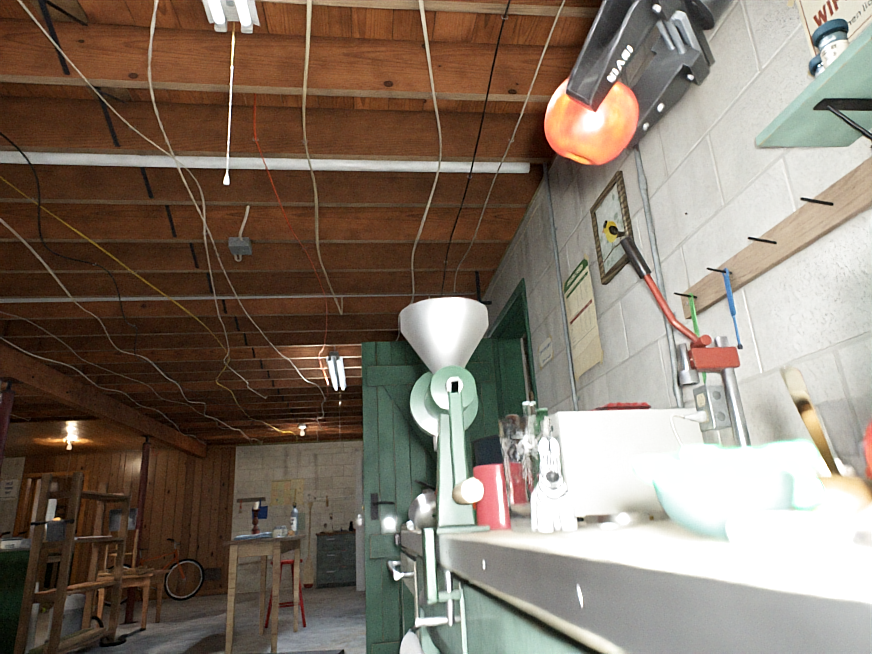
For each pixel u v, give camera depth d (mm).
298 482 10621
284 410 8229
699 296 1496
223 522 10278
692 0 423
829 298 1118
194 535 10168
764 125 1286
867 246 1036
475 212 3501
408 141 2647
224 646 5263
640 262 1332
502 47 2350
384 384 3786
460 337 902
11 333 4581
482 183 3095
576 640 409
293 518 5971
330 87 2204
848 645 127
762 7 1291
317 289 4103
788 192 1216
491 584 481
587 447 1422
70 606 5875
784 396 1239
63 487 13644
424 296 4613
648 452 1440
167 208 3125
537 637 467
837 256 1098
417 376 3818
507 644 568
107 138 2486
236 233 3292
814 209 1122
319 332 5270
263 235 3306
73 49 2129
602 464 1414
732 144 1394
